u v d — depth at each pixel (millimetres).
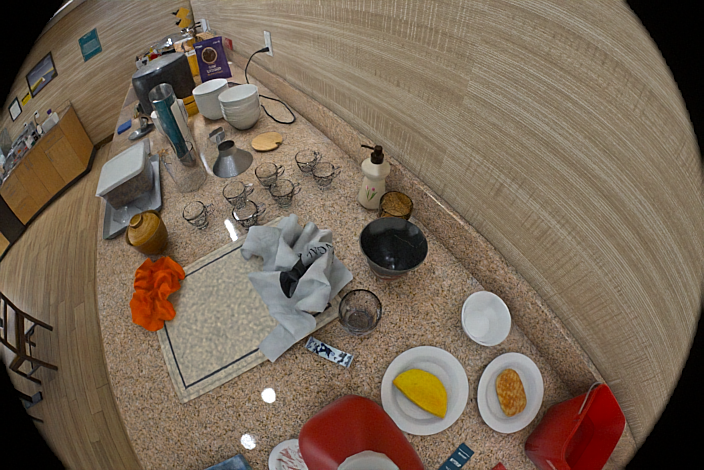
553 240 342
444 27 316
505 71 281
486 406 367
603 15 102
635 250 204
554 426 275
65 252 1544
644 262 191
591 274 289
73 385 904
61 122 1562
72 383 910
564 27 165
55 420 637
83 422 766
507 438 331
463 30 293
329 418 220
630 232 207
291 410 384
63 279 1381
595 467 154
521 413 354
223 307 490
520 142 324
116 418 882
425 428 353
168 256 521
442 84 391
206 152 805
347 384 416
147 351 419
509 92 296
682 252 118
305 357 443
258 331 465
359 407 226
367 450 173
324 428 209
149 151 811
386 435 199
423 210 595
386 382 405
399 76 464
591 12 115
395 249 550
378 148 524
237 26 1088
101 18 1328
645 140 143
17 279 1252
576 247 304
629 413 199
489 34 264
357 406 228
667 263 149
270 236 525
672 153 106
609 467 178
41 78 1113
